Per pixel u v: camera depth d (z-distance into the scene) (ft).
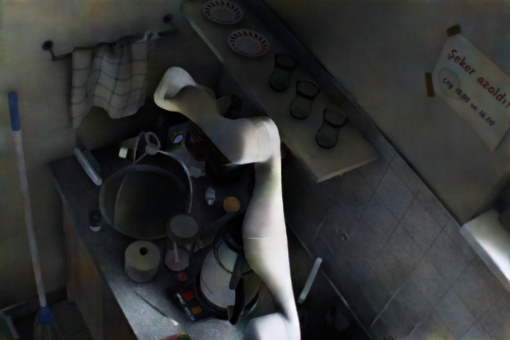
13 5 4.705
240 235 4.897
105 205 6.028
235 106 5.810
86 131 6.281
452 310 4.658
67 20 5.128
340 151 4.825
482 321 4.407
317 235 5.976
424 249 4.754
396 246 5.032
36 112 5.698
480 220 4.292
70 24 5.178
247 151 4.119
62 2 4.961
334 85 5.126
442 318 4.780
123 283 5.538
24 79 5.328
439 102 4.256
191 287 5.573
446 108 4.217
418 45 4.266
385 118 4.773
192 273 5.761
